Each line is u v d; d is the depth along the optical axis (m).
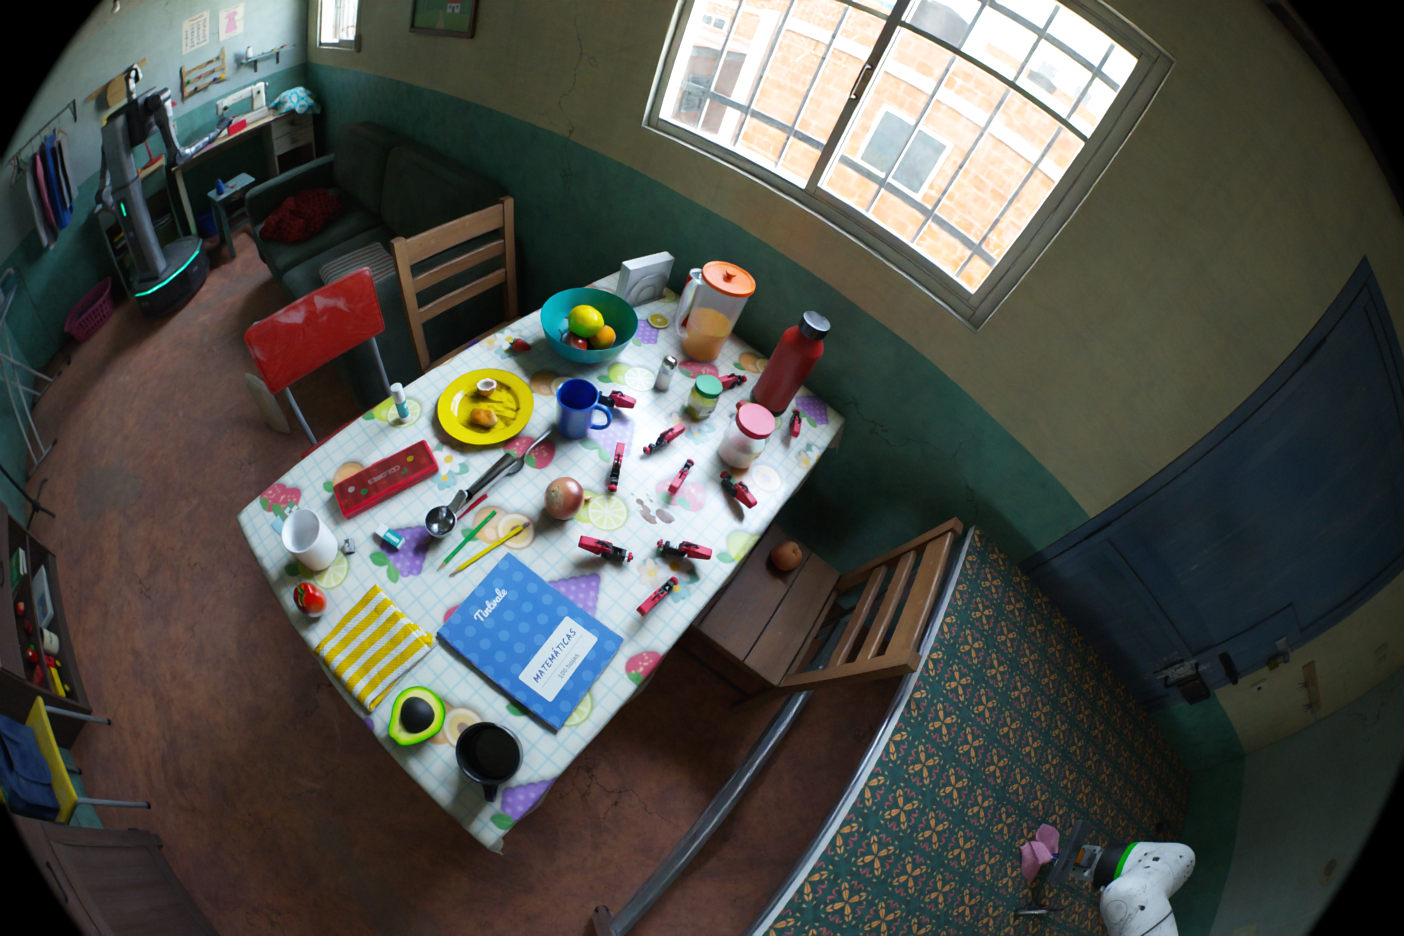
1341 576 0.324
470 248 1.424
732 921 1.046
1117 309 0.640
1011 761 0.713
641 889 0.921
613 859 1.091
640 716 1.362
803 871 0.549
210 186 1.637
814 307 1.103
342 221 1.566
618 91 0.976
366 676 0.575
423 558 0.710
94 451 0.938
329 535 0.624
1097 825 0.653
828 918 0.496
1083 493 0.904
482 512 0.787
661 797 1.237
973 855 0.589
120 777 0.467
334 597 0.621
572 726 0.648
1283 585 0.517
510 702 0.639
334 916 0.678
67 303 0.845
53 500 0.689
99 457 0.948
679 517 0.898
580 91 1.026
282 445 1.409
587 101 1.041
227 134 1.348
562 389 0.878
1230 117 0.226
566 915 0.948
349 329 0.943
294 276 1.345
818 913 0.500
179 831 0.533
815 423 1.144
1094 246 0.606
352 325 0.944
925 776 0.664
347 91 1.579
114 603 0.778
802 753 1.423
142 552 0.940
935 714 0.734
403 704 0.547
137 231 0.943
